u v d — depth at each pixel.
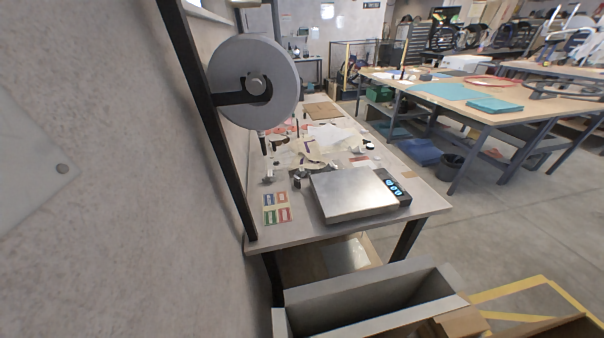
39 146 0.136
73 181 0.156
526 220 1.715
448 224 1.723
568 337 0.637
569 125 2.683
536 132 1.723
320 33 5.031
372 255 1.293
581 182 2.070
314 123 1.489
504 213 1.790
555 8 5.690
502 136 2.137
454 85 2.320
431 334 1.021
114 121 0.208
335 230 0.693
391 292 0.875
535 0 6.170
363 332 0.614
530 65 2.933
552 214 1.753
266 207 0.798
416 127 3.333
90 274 0.157
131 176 0.219
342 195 0.750
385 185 0.788
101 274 0.166
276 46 0.405
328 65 5.247
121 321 0.178
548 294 1.248
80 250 0.153
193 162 0.390
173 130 0.331
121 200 0.200
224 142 0.433
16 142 0.124
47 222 0.134
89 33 0.193
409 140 2.748
